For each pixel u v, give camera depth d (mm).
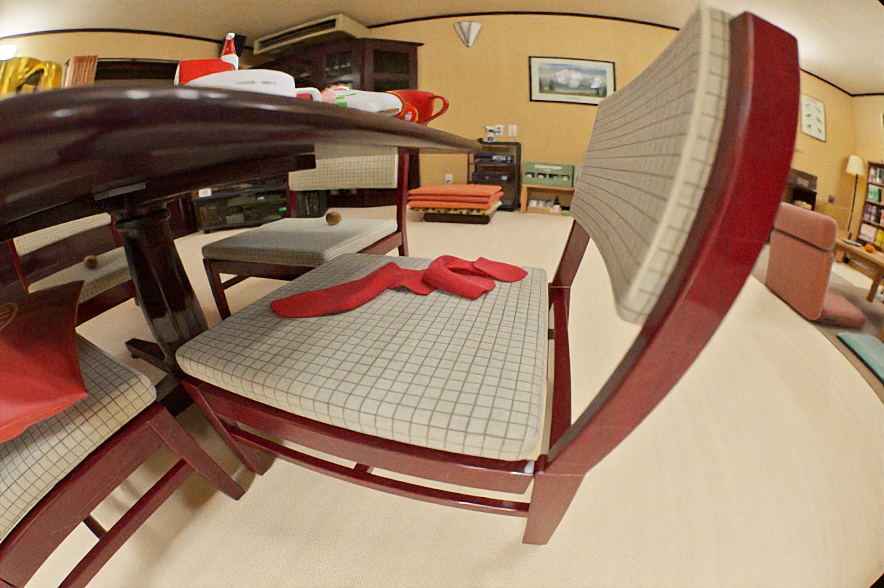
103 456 198
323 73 2516
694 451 450
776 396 529
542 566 293
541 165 2554
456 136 487
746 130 88
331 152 369
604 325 939
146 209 423
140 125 75
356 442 274
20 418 112
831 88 1137
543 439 311
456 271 544
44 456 133
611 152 314
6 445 108
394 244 1027
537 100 2535
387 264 548
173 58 1814
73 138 53
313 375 298
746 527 249
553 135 2683
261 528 344
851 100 1035
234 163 330
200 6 1309
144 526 279
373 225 944
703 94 103
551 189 2896
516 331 374
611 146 317
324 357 324
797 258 882
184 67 254
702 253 123
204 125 102
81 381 176
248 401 317
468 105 2755
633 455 475
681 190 133
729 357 719
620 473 441
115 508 288
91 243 1557
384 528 371
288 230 902
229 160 264
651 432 522
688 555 245
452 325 383
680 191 133
